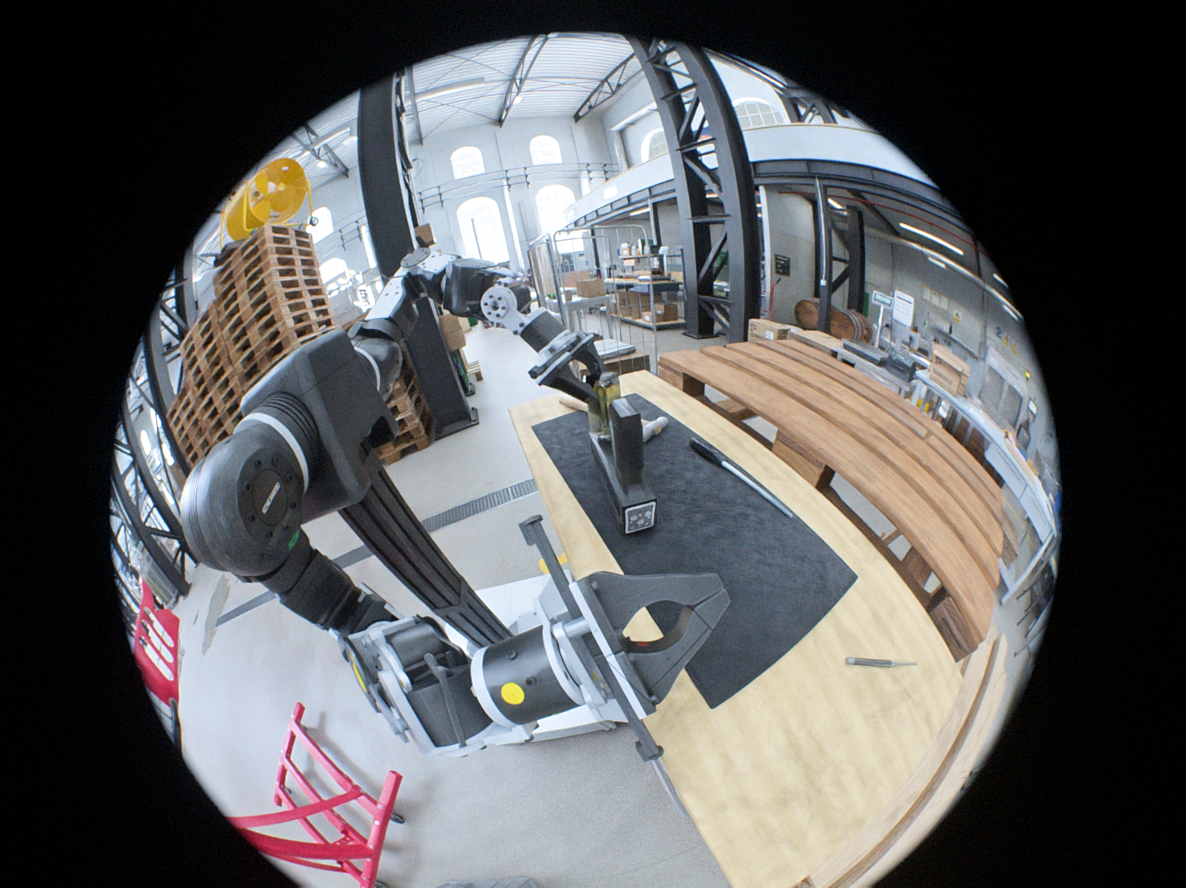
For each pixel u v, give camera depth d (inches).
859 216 69.14
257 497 4.30
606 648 5.58
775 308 163.01
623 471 14.86
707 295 142.74
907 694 6.47
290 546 5.65
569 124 216.29
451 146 196.10
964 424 36.94
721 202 177.40
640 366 97.97
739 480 19.19
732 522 16.82
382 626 8.99
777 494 17.87
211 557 3.19
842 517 15.39
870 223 74.25
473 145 211.08
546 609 6.54
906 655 7.96
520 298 13.40
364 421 9.91
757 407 24.04
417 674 7.43
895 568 14.64
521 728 5.70
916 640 8.14
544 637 5.96
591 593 5.80
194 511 2.62
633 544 16.92
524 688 5.37
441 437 105.06
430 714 5.40
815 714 8.34
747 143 61.97
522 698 5.33
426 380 95.38
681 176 83.58
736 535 16.12
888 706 6.71
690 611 6.16
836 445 18.71
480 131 186.58
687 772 8.27
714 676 10.99
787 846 3.94
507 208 341.63
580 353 16.71
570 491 21.03
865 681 8.30
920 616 8.89
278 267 35.18
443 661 8.32
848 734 6.89
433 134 154.16
